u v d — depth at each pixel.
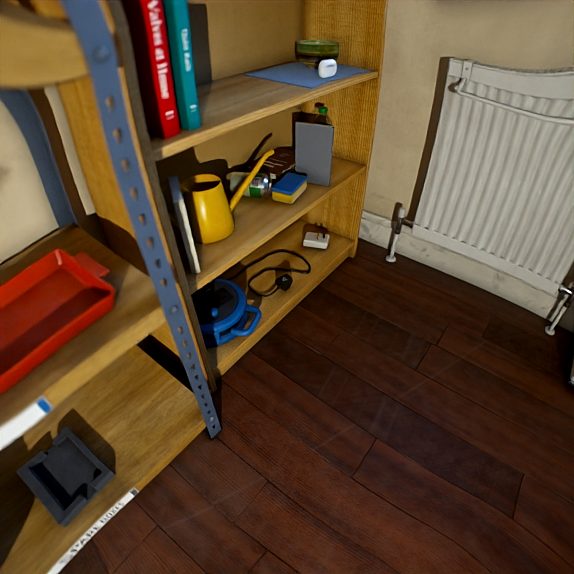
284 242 1.388
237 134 1.033
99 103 0.348
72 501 0.658
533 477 0.796
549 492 0.773
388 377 1.038
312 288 1.303
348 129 1.146
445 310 1.234
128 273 0.621
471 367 1.059
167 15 0.483
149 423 0.821
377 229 1.469
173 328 0.604
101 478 0.687
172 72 0.550
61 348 0.499
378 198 1.402
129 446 0.777
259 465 0.857
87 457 0.734
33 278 0.594
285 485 0.822
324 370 1.056
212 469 0.849
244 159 1.101
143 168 0.546
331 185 1.076
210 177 0.853
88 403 0.853
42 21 0.329
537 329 1.160
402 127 1.186
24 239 0.688
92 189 0.735
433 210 1.187
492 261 1.142
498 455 0.848
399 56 1.047
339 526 0.749
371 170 1.354
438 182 1.122
